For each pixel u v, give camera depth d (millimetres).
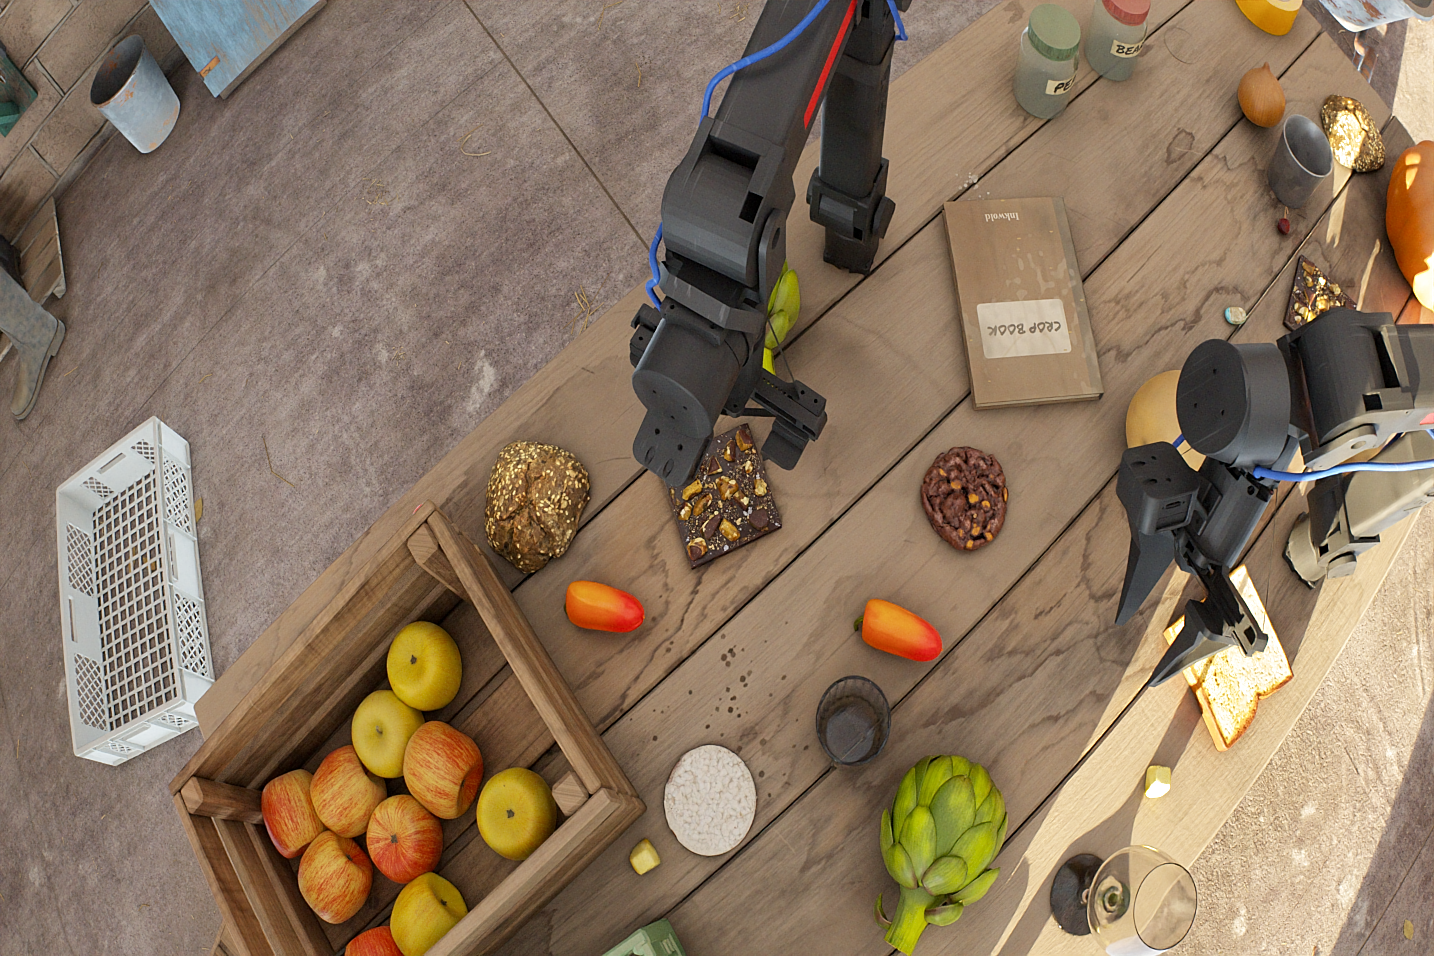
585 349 990
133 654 1830
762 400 713
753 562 902
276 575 1831
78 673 1839
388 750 820
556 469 922
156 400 2017
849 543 895
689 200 541
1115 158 978
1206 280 921
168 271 2133
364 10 2288
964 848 705
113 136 2360
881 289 965
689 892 825
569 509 924
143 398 2027
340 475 1874
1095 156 982
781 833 827
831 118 771
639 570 915
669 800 840
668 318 587
